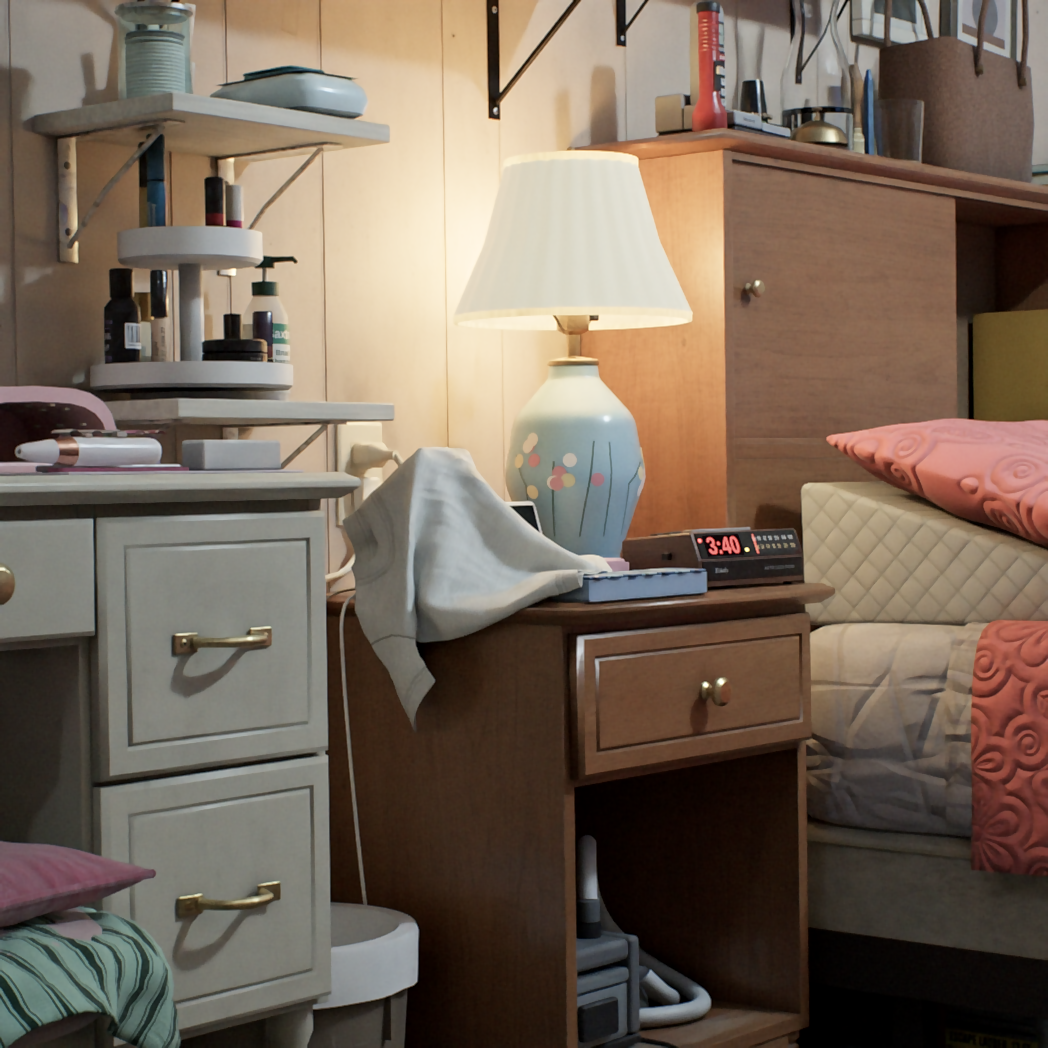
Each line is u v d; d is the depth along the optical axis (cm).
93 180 230.6
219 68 243.4
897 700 262.4
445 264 270.7
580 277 252.9
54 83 226.9
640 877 274.1
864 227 298.3
